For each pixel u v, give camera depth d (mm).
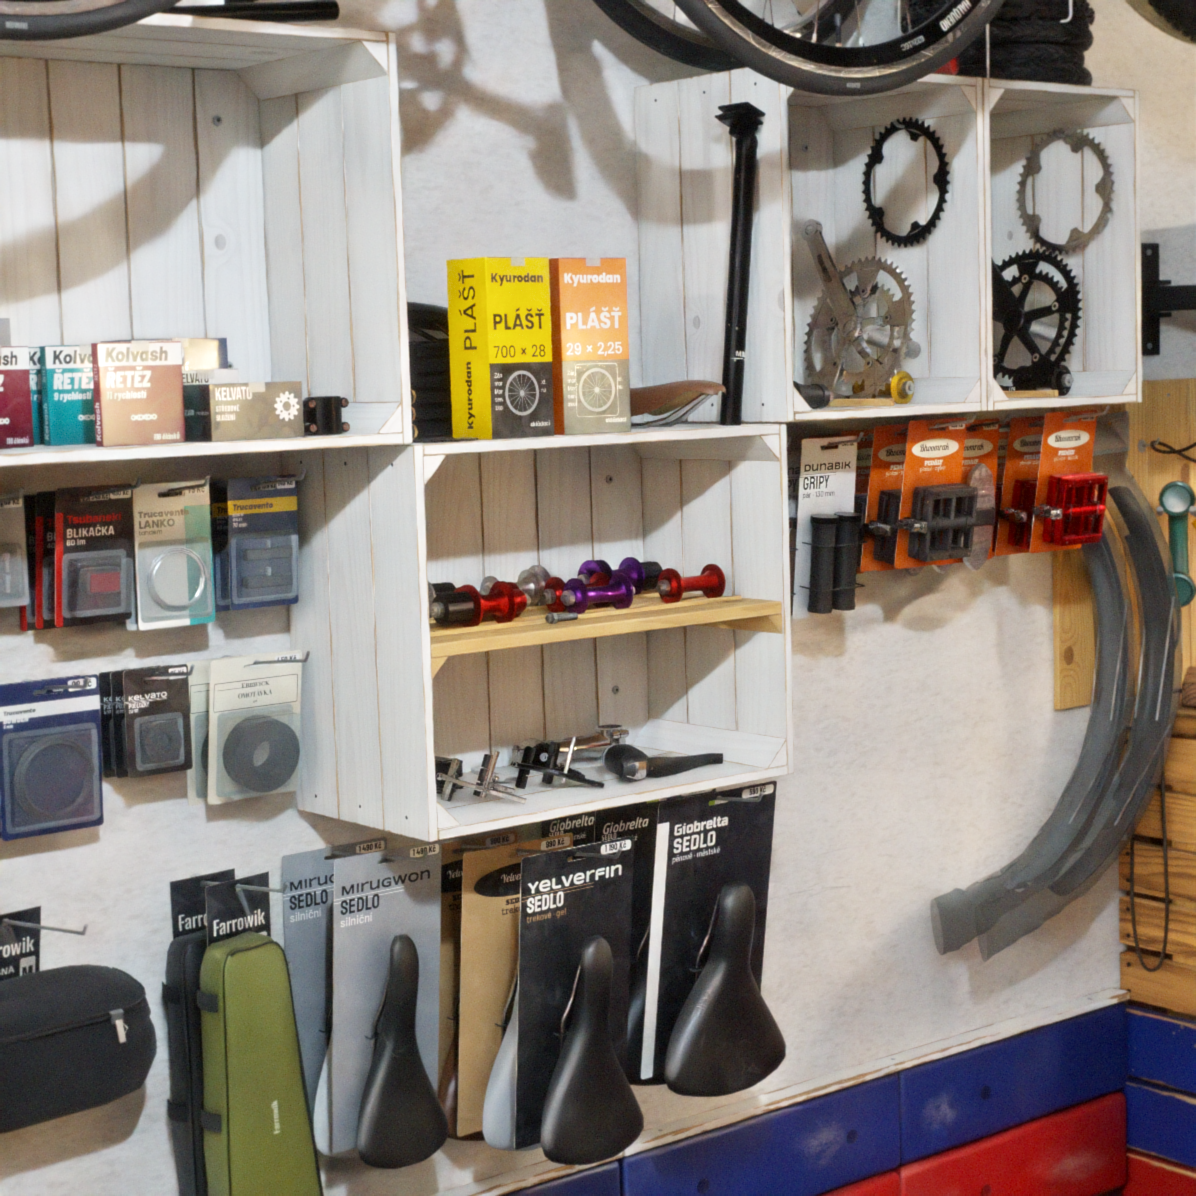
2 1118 2401
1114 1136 3749
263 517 2618
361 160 2511
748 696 2936
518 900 2831
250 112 2655
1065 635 3628
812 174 3223
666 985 2870
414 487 2511
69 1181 2605
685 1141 3152
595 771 2890
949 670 3482
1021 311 3278
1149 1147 3753
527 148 2924
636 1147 3088
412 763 2562
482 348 2597
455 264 2617
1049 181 3372
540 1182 2988
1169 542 3730
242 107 2648
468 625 2663
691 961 2891
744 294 2842
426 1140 2734
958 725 3502
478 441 2561
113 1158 2639
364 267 2525
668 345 3016
